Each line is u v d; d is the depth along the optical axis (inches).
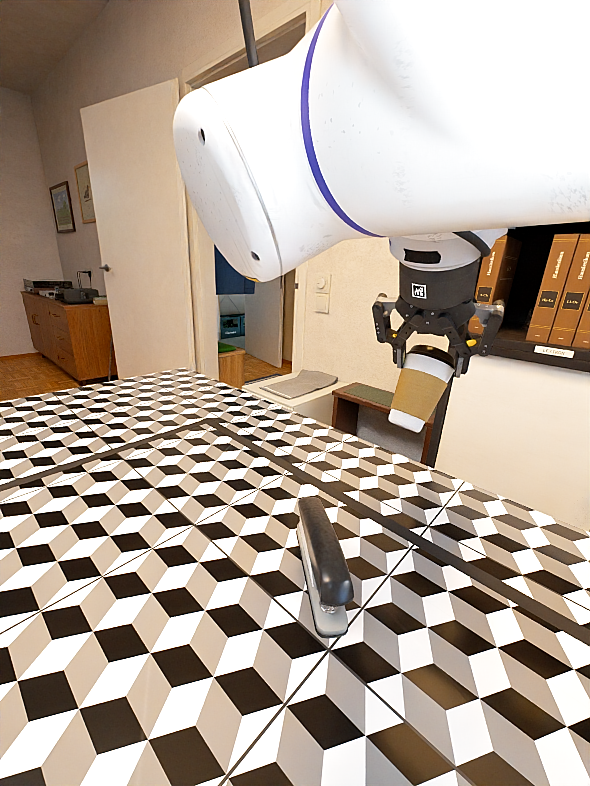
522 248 38.21
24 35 97.95
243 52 59.84
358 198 5.72
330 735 11.49
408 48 3.21
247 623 14.97
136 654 13.58
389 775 10.63
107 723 11.51
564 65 2.76
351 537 20.10
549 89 2.92
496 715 12.22
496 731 11.79
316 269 59.12
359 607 15.92
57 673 12.83
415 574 17.83
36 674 12.77
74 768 10.46
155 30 74.10
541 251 37.13
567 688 13.14
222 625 14.83
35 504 21.54
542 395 27.76
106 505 21.75
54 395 38.74
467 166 3.95
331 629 14.48
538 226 31.80
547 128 3.13
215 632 14.54
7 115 131.38
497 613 15.96
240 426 33.41
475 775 10.72
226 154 6.01
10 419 32.55
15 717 11.55
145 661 13.36
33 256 148.08
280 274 8.21
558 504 28.72
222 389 43.18
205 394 41.24
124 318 99.32
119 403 37.42
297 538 19.67
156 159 77.17
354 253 53.46
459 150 3.86
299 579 17.21
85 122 85.54
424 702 12.50
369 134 4.65
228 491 23.68
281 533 20.15
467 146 3.76
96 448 28.27
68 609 15.19
